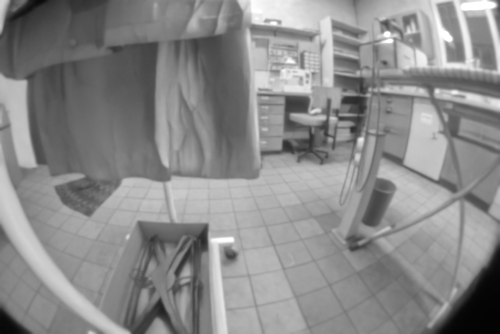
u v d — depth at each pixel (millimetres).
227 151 283
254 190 1362
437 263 260
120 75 226
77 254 545
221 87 265
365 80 2159
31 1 65
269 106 1994
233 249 704
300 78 2238
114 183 1330
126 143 249
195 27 126
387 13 1755
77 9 120
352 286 437
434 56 1127
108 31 119
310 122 1698
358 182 704
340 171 1588
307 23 2483
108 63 214
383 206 718
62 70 207
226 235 880
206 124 271
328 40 2338
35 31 98
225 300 484
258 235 874
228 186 1432
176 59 242
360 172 697
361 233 745
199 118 267
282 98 1991
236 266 667
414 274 312
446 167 805
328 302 401
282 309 421
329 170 1636
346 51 2616
